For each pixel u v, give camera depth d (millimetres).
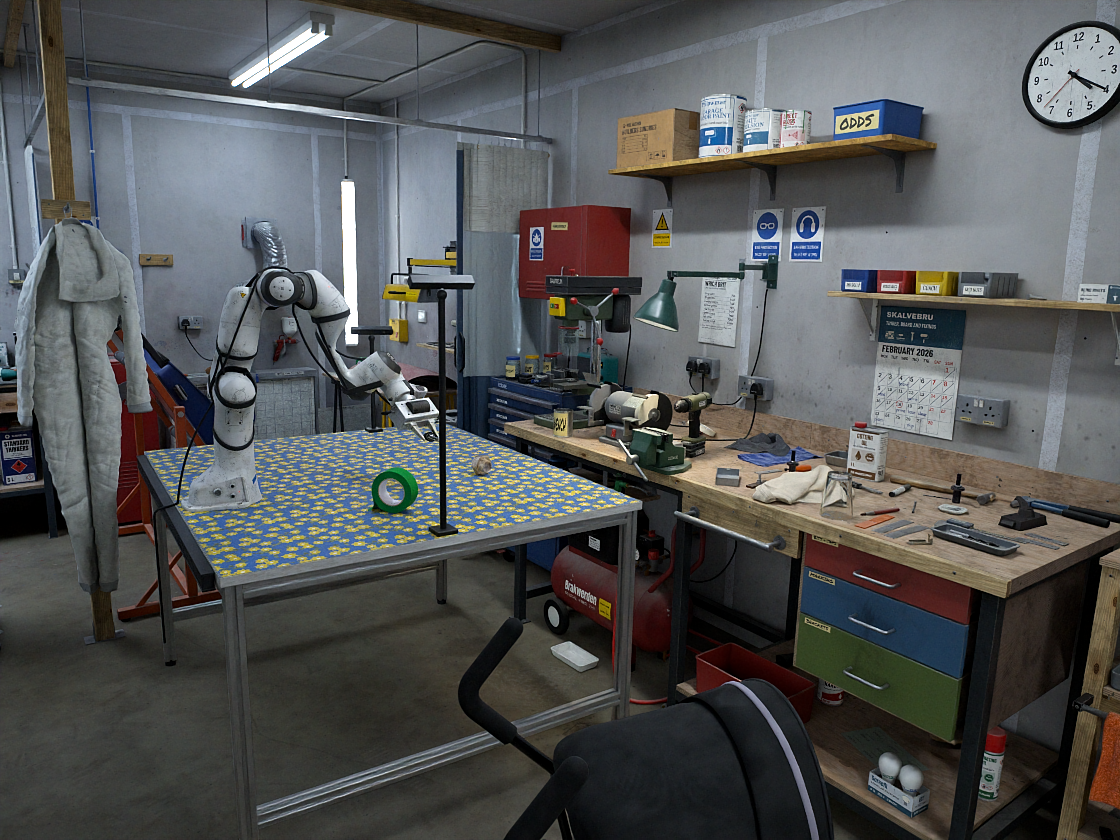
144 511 4580
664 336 3651
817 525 2158
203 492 2284
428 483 2614
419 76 4989
